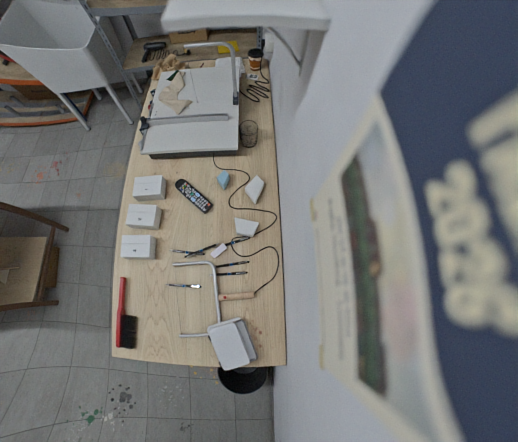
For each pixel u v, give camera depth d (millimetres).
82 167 1877
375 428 184
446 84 112
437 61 117
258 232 921
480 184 97
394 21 152
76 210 1742
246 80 1190
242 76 1201
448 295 117
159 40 1678
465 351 103
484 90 93
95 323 1460
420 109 139
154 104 1007
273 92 1085
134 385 1334
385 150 194
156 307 820
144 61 1547
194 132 954
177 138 943
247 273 874
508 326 86
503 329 88
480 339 96
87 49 1231
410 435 141
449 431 114
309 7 287
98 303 1511
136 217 870
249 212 950
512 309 84
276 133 1029
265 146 1051
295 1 293
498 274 89
